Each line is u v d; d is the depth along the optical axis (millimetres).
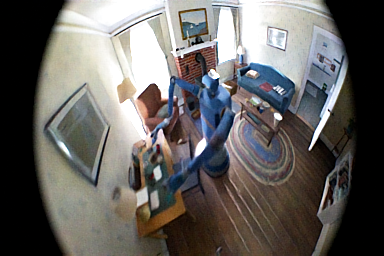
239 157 1894
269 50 2320
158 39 2120
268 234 988
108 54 1353
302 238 688
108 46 1382
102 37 1124
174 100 2497
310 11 722
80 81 567
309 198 965
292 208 1041
